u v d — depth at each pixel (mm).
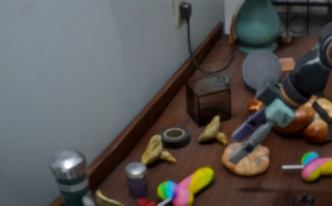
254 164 609
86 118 640
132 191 579
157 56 917
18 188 471
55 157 420
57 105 568
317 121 674
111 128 718
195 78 1045
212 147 715
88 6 649
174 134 768
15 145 476
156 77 913
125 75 771
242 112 835
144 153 703
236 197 557
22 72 499
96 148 667
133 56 803
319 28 2422
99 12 681
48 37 552
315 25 2429
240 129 528
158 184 617
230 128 776
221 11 1473
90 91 654
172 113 868
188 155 697
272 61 917
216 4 1403
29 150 502
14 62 485
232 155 487
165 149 726
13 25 484
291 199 524
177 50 1039
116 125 736
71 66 604
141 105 839
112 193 599
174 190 555
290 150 662
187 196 538
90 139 650
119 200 579
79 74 624
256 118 514
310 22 2440
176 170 654
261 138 466
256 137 467
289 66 1034
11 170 463
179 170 653
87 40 646
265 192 556
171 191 556
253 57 931
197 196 574
